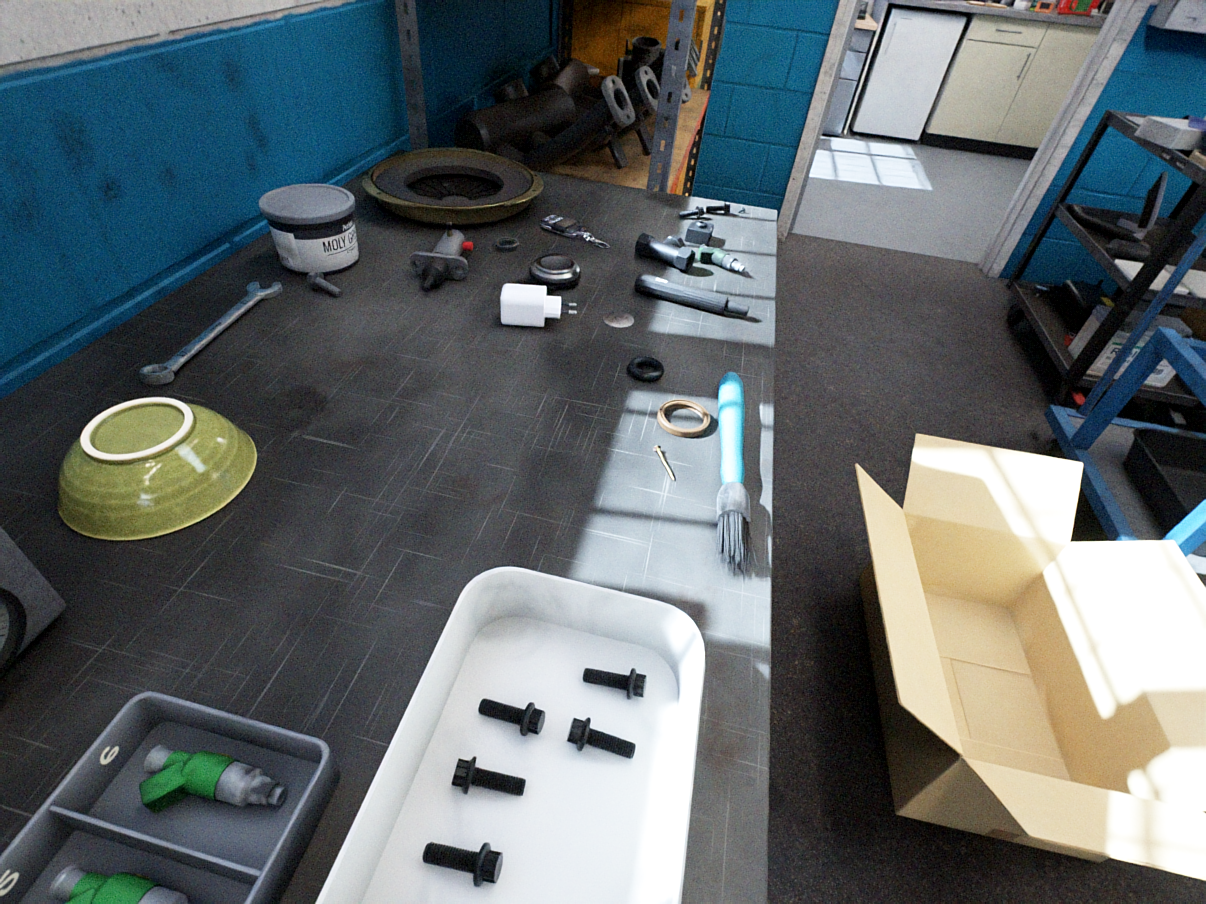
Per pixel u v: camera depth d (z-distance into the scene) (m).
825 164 4.281
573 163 1.351
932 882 1.124
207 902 0.304
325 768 0.327
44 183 0.593
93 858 0.313
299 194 0.772
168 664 0.394
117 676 0.386
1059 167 2.756
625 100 1.099
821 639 1.482
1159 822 0.932
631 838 0.338
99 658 0.394
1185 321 2.883
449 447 0.564
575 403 0.626
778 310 2.678
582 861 0.328
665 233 0.959
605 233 0.942
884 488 1.892
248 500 0.499
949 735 1.023
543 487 0.535
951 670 1.442
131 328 0.663
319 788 0.325
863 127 4.833
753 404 0.648
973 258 3.260
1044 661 1.414
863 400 2.228
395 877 0.317
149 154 0.694
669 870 0.300
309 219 0.723
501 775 0.347
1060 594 1.403
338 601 0.437
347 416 0.584
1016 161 4.709
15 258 0.582
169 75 0.698
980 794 1.086
